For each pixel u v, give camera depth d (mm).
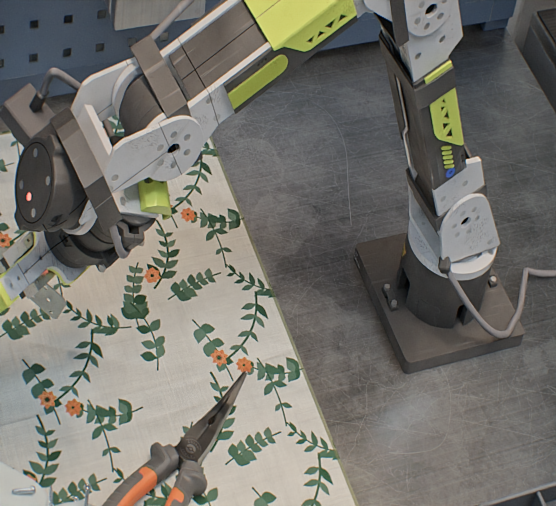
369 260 1625
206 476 1446
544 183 1762
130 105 1237
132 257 1596
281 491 1448
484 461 1508
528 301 1647
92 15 1647
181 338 1541
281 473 1461
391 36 1305
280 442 1483
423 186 1512
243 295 1588
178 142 1233
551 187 1760
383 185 1719
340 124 1769
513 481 1499
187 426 1477
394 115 1792
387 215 1692
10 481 1260
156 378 1506
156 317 1552
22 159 1247
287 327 1571
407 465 1491
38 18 1621
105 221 1240
